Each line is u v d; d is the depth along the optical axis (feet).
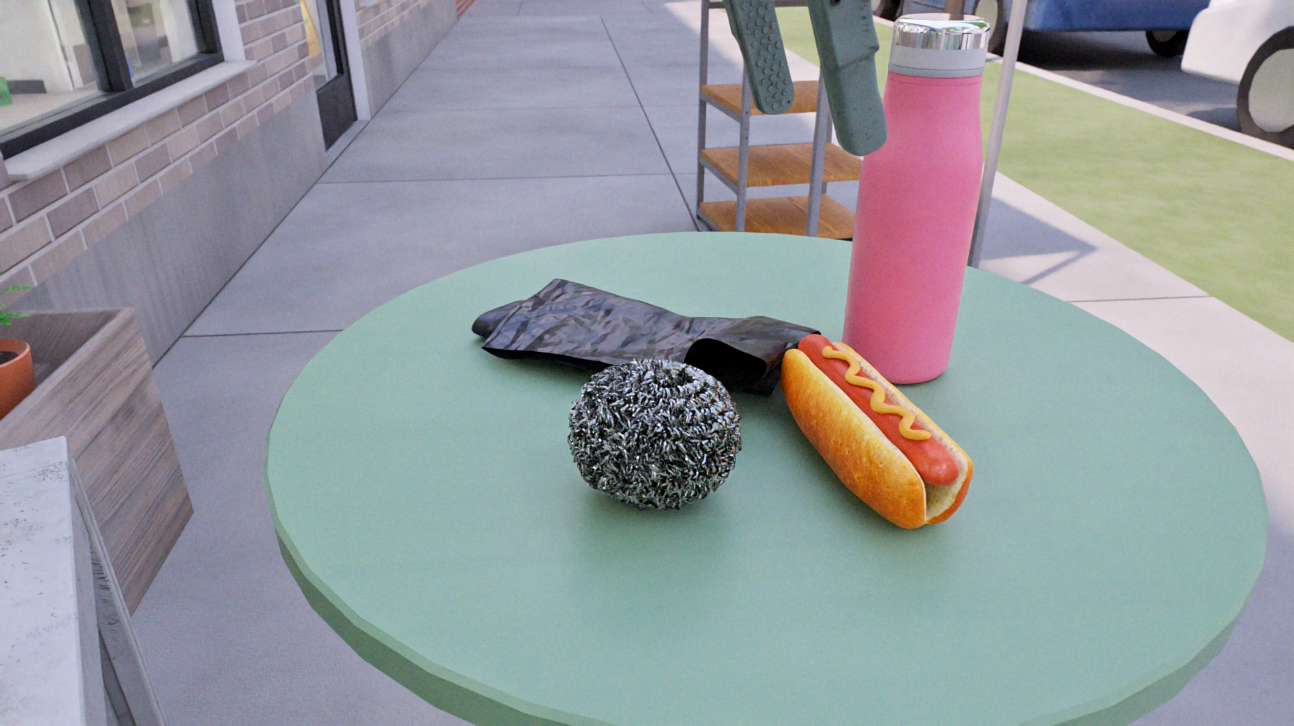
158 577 4.877
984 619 1.260
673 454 1.342
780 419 1.759
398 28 18.860
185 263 7.856
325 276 8.921
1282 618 4.571
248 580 4.853
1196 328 7.753
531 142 14.118
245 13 9.647
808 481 1.567
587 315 2.037
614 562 1.373
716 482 1.467
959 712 1.114
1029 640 1.223
